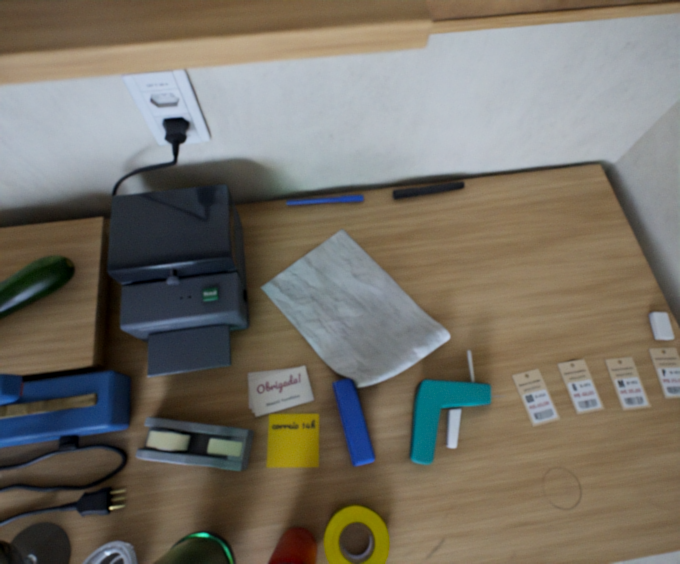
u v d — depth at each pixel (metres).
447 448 0.592
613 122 0.700
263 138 0.617
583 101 0.642
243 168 0.674
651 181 0.741
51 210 0.703
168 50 0.222
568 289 0.690
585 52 0.554
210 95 0.531
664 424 0.610
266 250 0.708
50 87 0.488
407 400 0.617
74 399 0.548
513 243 0.722
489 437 0.599
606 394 0.625
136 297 0.582
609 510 0.565
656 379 0.635
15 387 0.424
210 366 0.586
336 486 0.571
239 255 0.640
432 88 0.574
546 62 0.560
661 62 0.590
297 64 0.507
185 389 0.617
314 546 0.505
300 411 0.608
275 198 0.765
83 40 0.218
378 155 0.692
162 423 0.548
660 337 0.649
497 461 0.587
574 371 0.637
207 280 0.593
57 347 0.578
